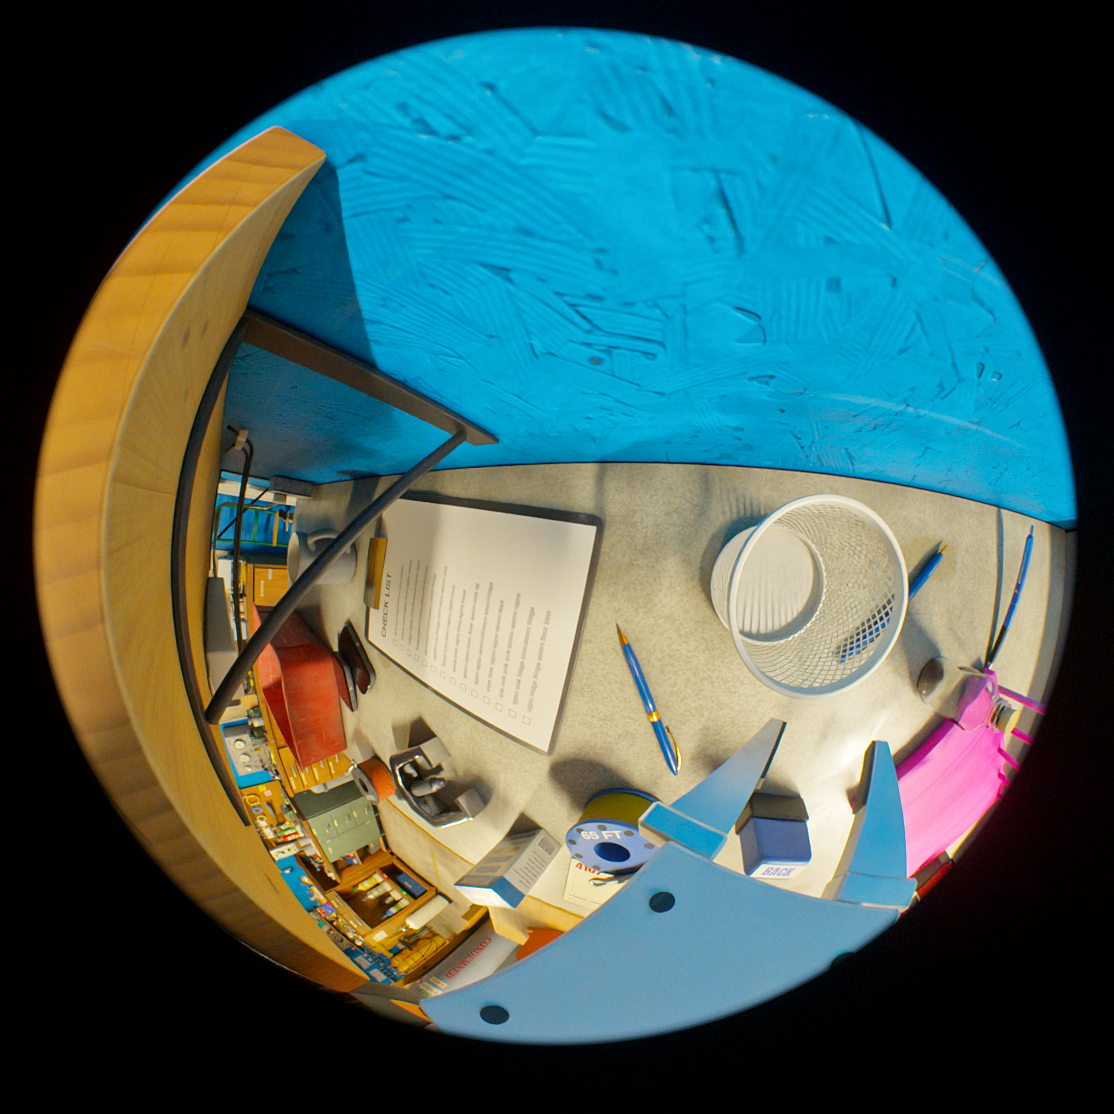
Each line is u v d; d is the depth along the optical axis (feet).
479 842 0.795
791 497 0.524
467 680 0.854
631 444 0.604
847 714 0.385
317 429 0.620
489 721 0.802
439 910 3.899
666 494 0.660
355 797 5.539
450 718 0.897
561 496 0.784
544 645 0.745
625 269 0.180
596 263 0.179
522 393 0.441
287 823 3.717
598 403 0.447
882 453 0.319
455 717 0.886
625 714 0.641
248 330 0.179
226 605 0.736
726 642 0.562
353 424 0.596
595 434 0.580
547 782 0.706
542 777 0.715
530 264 0.186
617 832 0.455
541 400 0.460
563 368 0.359
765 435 0.425
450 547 0.933
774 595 0.518
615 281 0.197
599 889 0.540
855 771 0.323
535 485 0.825
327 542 1.134
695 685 0.578
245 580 4.105
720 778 0.238
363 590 1.111
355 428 0.624
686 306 0.209
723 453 0.552
